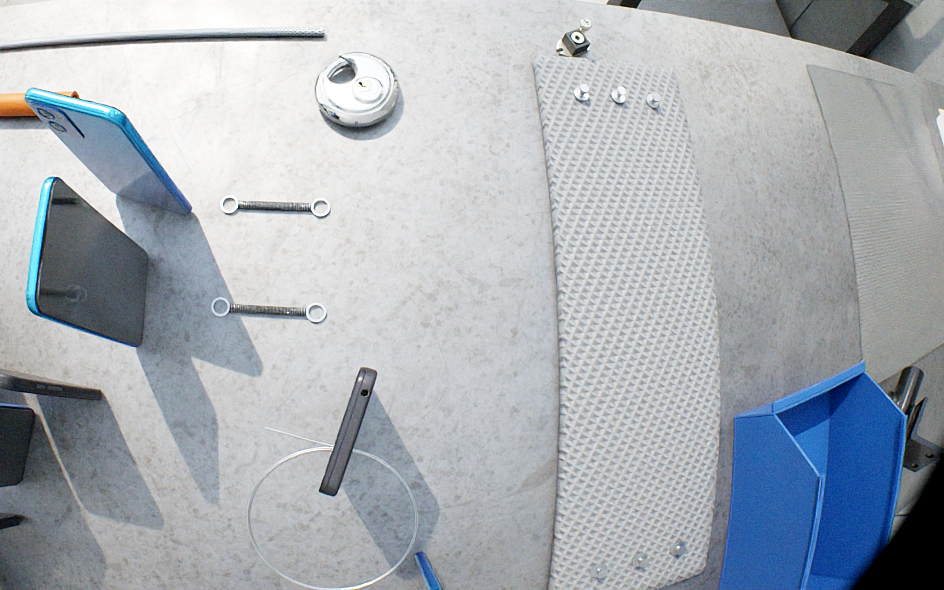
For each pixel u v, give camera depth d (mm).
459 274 413
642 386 361
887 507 190
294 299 405
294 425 367
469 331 395
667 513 314
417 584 313
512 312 400
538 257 417
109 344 387
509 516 335
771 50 509
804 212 427
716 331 375
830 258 405
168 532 327
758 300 394
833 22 1202
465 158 451
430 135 459
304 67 485
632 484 329
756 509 277
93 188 439
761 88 486
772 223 424
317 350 390
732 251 414
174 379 378
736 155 453
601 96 463
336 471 236
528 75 484
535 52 494
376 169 447
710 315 381
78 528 320
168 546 322
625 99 462
